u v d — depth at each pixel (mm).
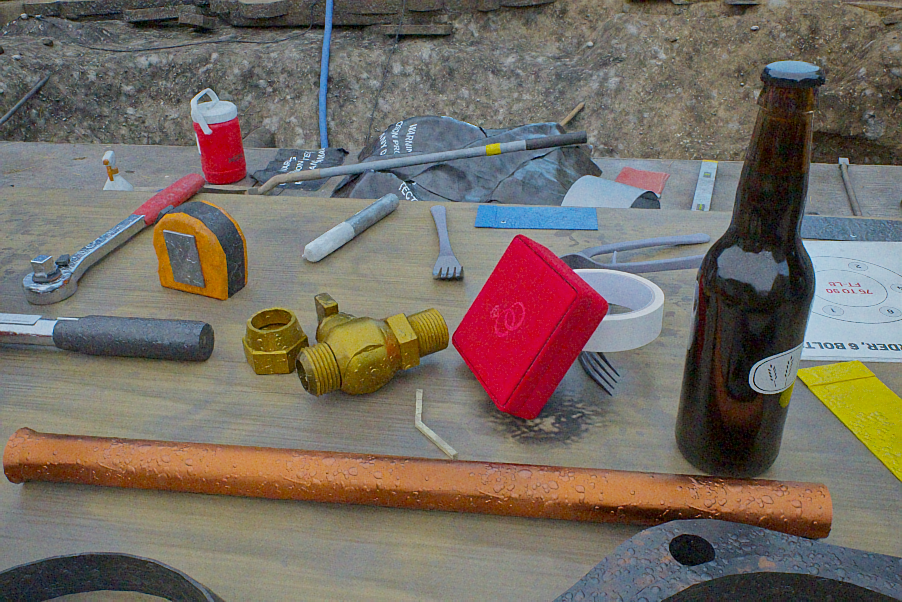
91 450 463
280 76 6203
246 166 3214
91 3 6852
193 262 651
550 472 432
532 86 6248
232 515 454
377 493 438
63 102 5814
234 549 432
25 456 466
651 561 387
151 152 3402
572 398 535
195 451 457
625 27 6186
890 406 514
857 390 530
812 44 5665
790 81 362
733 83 5791
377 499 440
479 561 419
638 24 6165
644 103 5894
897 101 5178
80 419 535
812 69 365
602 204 2230
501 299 539
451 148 3033
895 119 5154
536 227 764
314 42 6415
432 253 728
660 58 6004
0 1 6972
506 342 519
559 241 739
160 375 576
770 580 358
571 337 492
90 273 718
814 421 506
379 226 782
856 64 5416
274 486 446
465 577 410
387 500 440
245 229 787
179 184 844
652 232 749
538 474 431
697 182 2903
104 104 6024
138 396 555
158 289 688
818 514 407
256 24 6665
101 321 587
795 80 361
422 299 657
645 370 560
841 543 420
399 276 692
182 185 843
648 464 478
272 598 403
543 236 750
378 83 6250
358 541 434
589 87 6056
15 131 5512
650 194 2288
